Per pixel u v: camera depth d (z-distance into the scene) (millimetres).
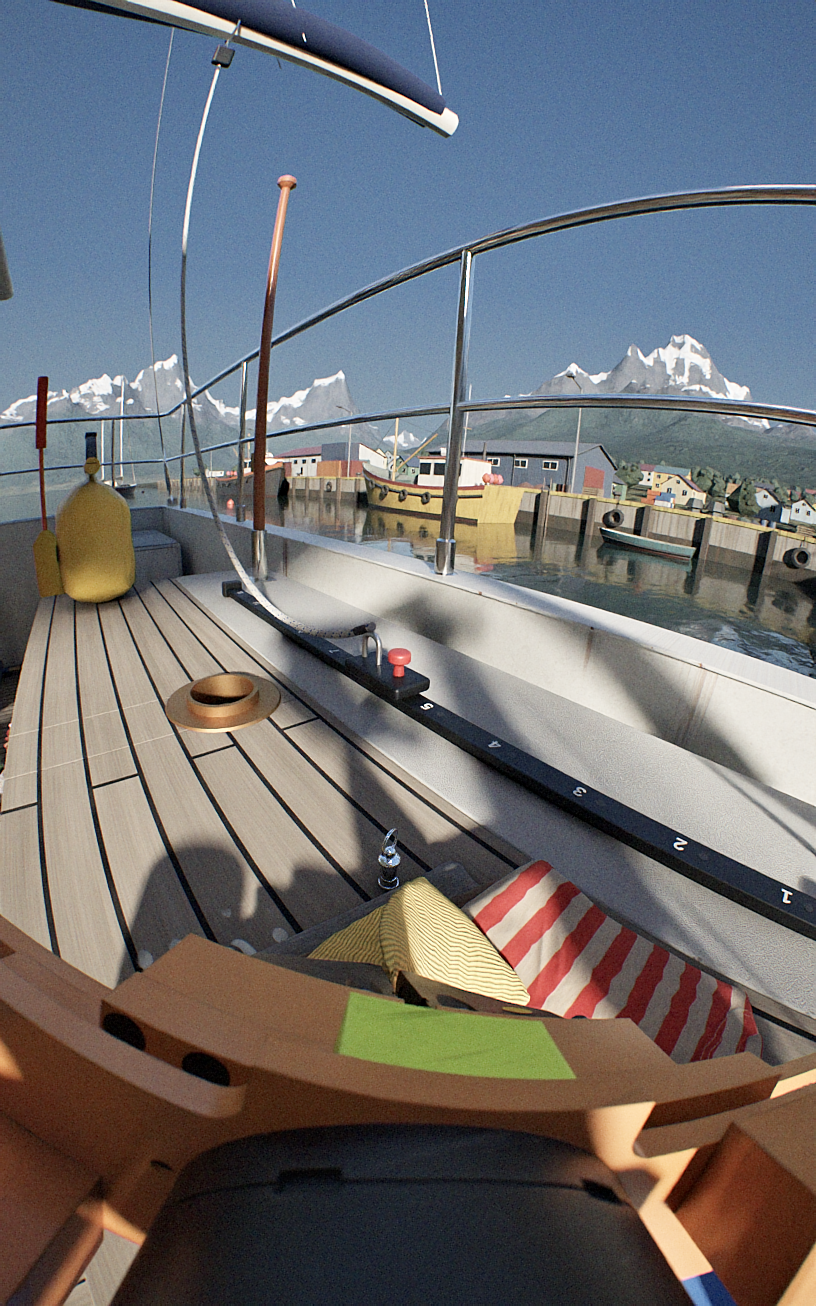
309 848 303
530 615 661
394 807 357
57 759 342
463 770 415
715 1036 140
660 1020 156
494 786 393
